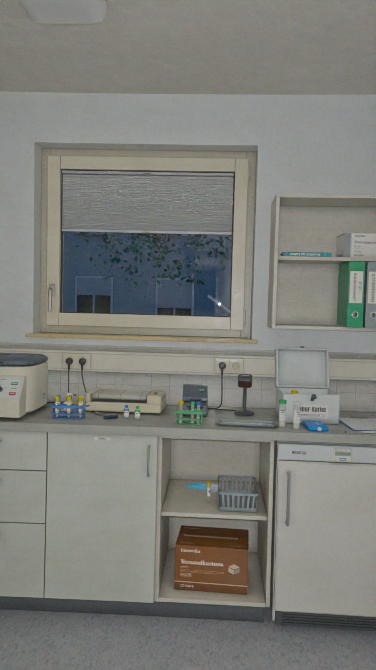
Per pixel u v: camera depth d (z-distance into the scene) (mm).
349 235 2936
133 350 3242
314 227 3157
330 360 3135
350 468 2605
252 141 3162
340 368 3134
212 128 3169
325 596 2638
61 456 2685
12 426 2669
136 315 3338
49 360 3213
